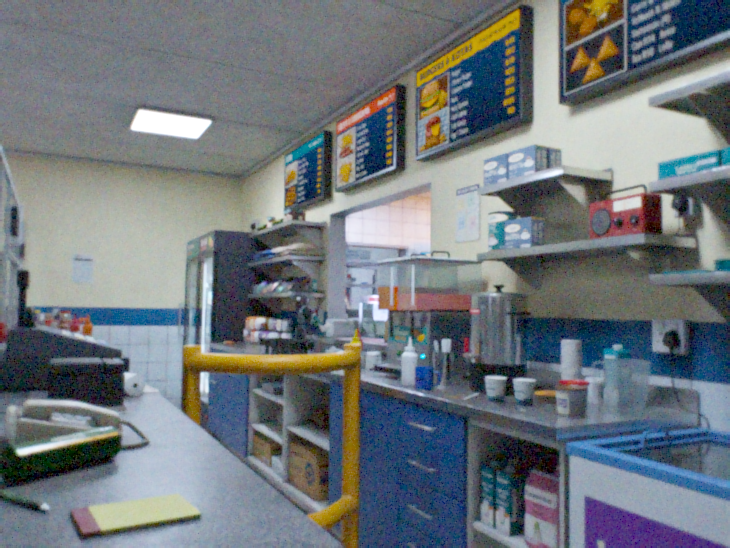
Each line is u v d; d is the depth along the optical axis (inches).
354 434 108.81
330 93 176.98
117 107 192.60
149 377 269.34
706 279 70.89
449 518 90.01
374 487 110.76
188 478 40.73
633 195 84.79
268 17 131.21
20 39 144.13
